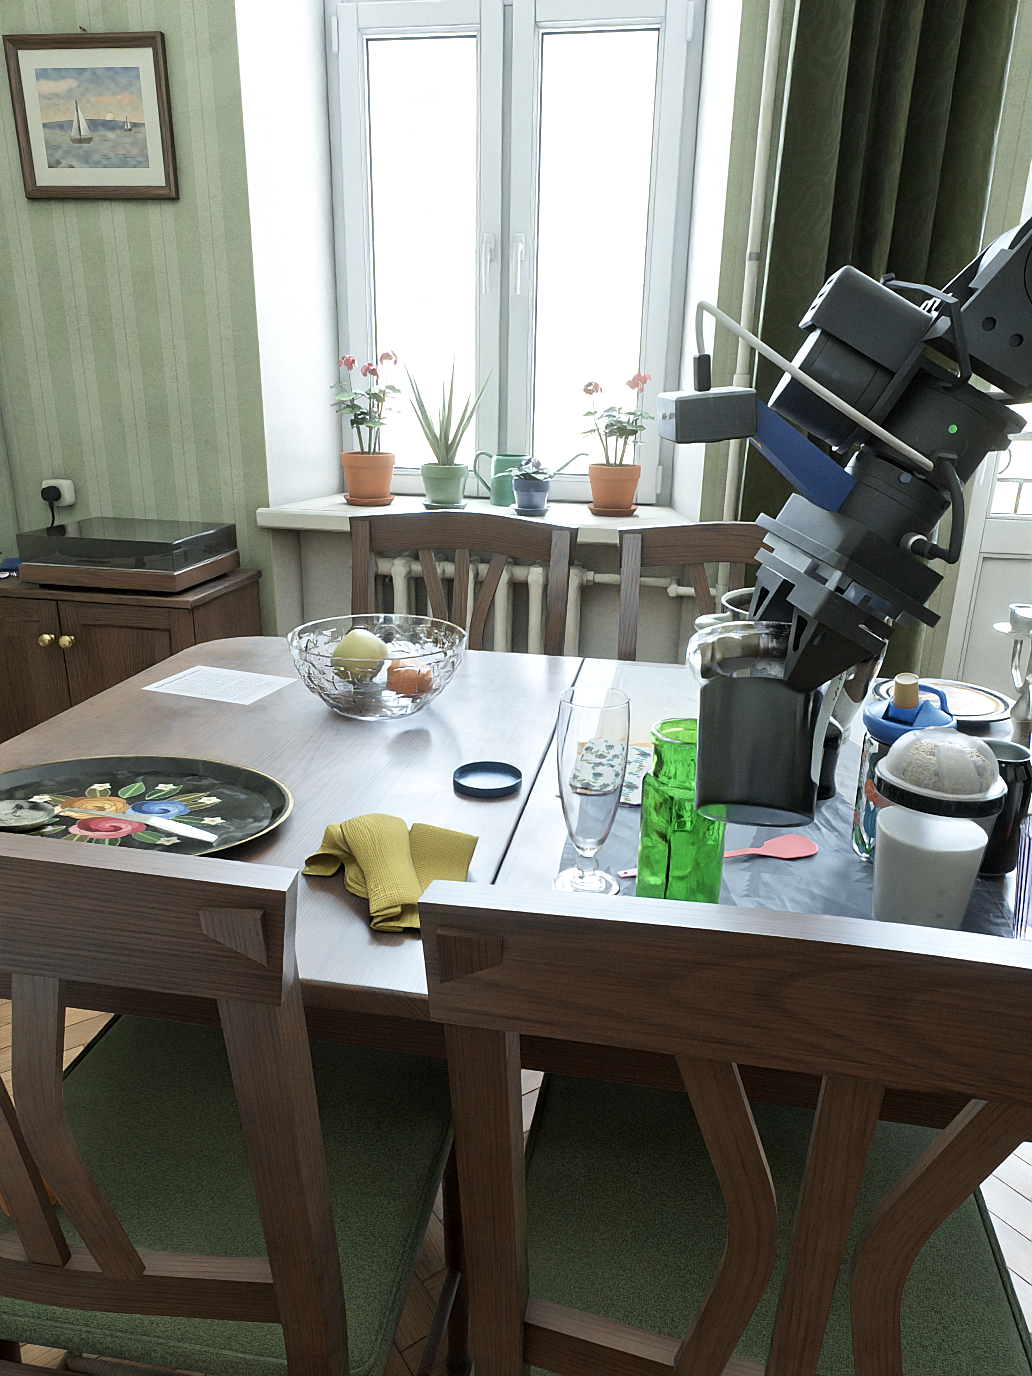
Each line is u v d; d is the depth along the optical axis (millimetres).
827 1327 749
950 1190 465
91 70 2253
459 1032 484
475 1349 623
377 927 770
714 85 2240
